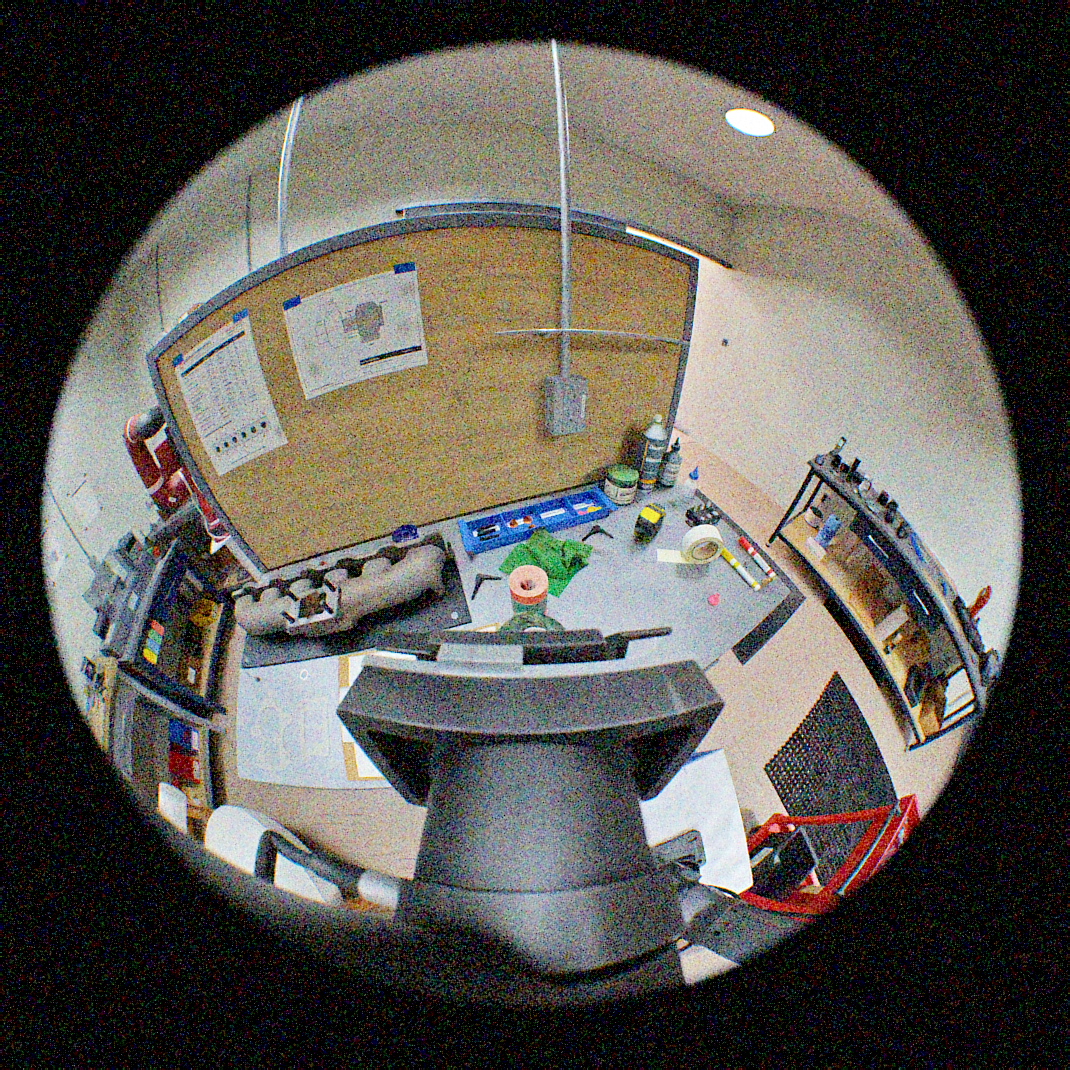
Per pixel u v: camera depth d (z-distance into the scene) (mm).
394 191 655
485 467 615
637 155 648
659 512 548
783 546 1704
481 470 616
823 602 1271
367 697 53
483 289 362
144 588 443
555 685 63
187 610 960
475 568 553
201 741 410
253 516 434
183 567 788
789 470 1889
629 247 355
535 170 765
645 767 73
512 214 267
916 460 593
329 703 328
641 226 1149
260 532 464
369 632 431
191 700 558
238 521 417
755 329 1649
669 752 61
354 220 706
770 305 1360
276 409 341
